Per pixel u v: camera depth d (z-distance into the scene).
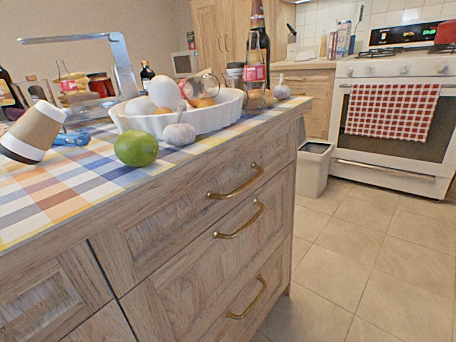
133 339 0.428
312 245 1.377
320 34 2.068
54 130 0.410
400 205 1.609
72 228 0.271
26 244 0.241
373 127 1.557
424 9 1.674
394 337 0.921
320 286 1.144
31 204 0.296
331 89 1.731
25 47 2.170
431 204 1.585
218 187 0.508
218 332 0.670
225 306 0.663
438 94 1.286
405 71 1.372
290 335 0.966
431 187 1.547
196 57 2.658
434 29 1.629
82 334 0.349
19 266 0.241
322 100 1.811
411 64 1.357
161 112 0.466
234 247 0.622
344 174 1.890
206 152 0.408
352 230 1.450
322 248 1.350
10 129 0.385
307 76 1.808
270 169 0.664
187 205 0.451
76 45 2.455
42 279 0.290
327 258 1.285
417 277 1.133
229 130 0.482
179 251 0.465
